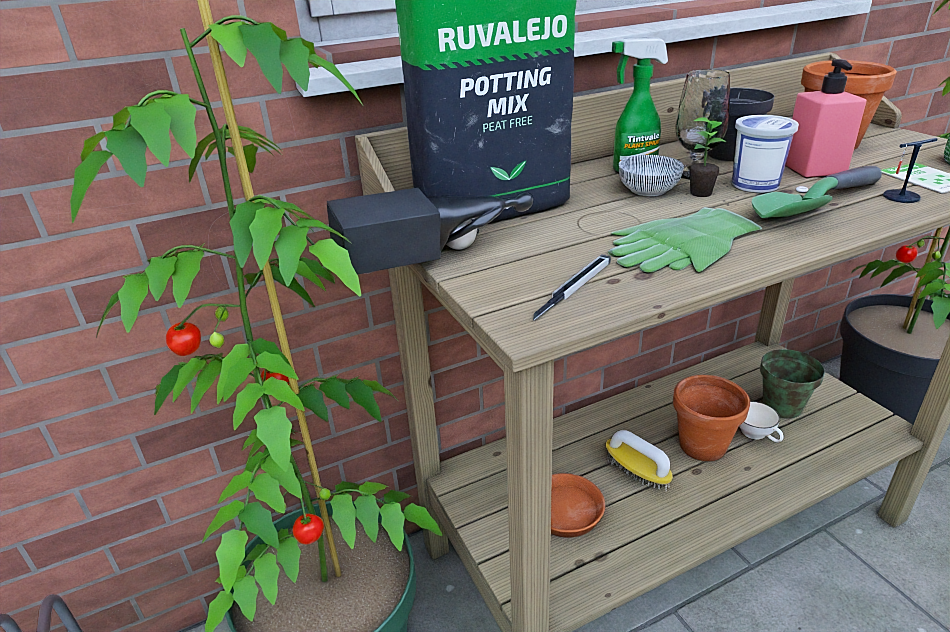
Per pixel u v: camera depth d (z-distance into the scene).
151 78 0.899
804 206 0.919
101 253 0.972
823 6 1.341
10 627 0.990
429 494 1.381
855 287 1.957
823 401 1.519
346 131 1.053
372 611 1.109
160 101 0.674
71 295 0.980
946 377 1.309
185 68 0.912
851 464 1.347
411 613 1.388
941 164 1.132
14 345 0.977
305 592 1.145
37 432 1.052
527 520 0.865
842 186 1.006
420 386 1.245
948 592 1.373
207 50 0.914
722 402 1.394
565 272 0.856
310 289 1.153
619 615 1.362
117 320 1.027
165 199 0.978
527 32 0.881
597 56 1.198
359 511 1.014
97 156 0.653
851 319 1.814
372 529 1.013
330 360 1.239
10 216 0.899
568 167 1.021
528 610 0.967
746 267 0.844
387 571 1.176
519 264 0.882
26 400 1.021
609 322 0.747
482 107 0.904
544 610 0.988
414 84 0.889
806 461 1.360
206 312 1.086
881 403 1.732
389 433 1.390
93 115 0.889
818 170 1.100
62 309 0.984
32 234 0.921
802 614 1.345
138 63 0.884
